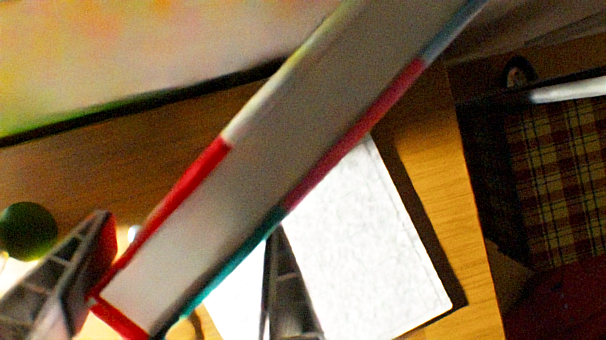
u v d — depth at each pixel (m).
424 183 0.513
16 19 0.204
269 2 0.280
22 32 0.221
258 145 0.118
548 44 1.169
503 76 1.202
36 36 0.232
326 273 0.513
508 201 0.615
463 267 0.523
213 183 0.117
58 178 0.497
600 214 0.575
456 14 0.120
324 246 0.510
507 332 1.271
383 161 0.509
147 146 0.498
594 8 0.808
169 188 0.502
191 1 0.242
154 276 0.118
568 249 0.577
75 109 0.470
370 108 0.119
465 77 1.226
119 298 0.117
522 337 1.265
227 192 0.118
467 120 0.682
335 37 0.115
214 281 0.116
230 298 0.511
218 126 0.499
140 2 0.224
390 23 0.120
